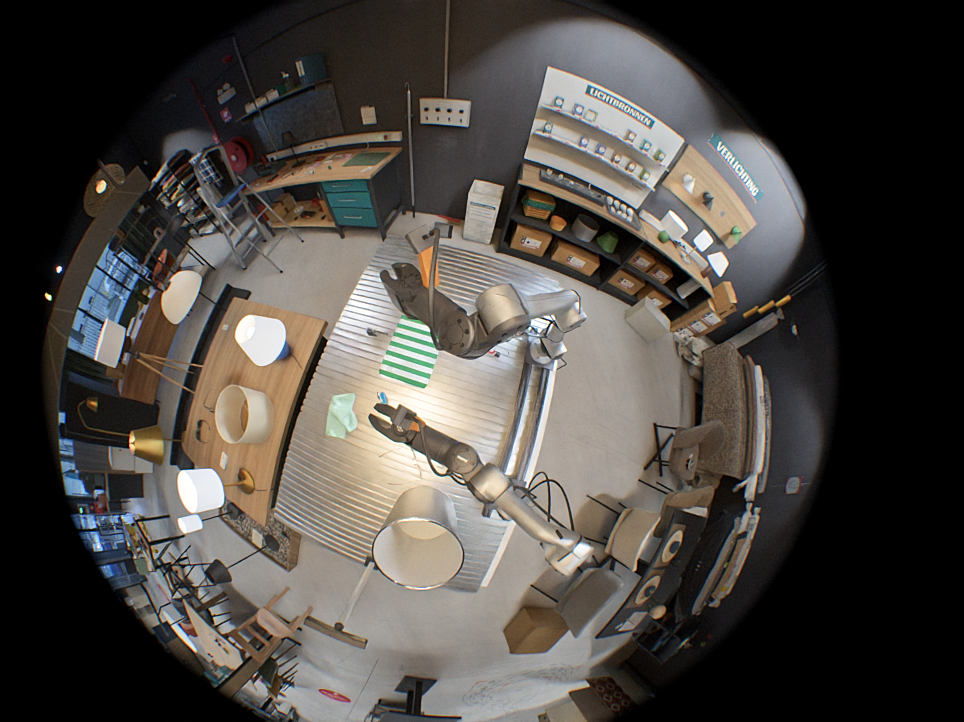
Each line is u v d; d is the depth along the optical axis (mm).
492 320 296
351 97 932
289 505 687
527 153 1291
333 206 1747
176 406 1588
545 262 2061
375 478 744
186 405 1553
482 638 1012
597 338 1915
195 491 473
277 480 994
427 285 384
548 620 908
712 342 1997
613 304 2048
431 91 896
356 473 747
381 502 724
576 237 1672
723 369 1190
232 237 2430
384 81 795
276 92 572
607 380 1792
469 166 1614
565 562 239
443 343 345
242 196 1380
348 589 1201
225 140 985
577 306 406
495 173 1615
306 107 939
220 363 1047
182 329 1916
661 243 1226
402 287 388
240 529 1178
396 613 1135
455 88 844
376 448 778
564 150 1122
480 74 677
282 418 971
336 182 1448
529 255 2061
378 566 397
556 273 2127
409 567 471
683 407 1695
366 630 1021
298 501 696
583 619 558
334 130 1282
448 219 2250
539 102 785
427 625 1090
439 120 1144
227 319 1142
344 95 899
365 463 760
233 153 1143
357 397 831
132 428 952
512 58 468
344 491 723
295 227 2356
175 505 1159
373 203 1668
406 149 1535
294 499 696
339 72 631
